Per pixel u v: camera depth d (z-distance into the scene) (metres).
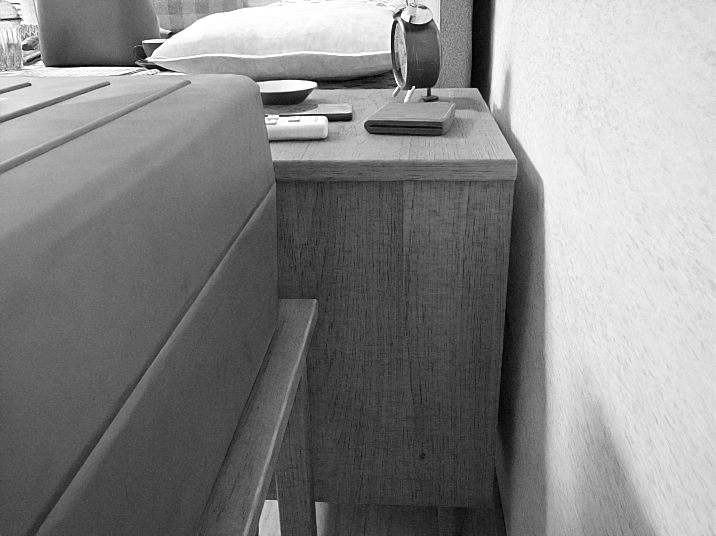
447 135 0.743
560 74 0.568
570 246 0.526
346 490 0.832
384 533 0.977
